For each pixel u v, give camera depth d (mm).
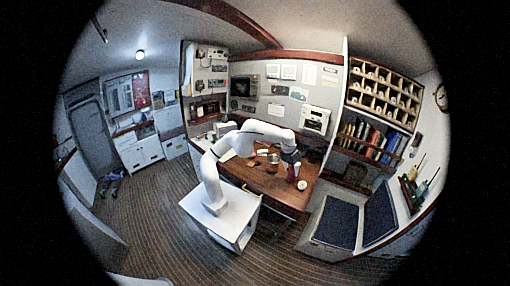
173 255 538
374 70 392
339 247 400
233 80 1114
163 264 389
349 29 294
